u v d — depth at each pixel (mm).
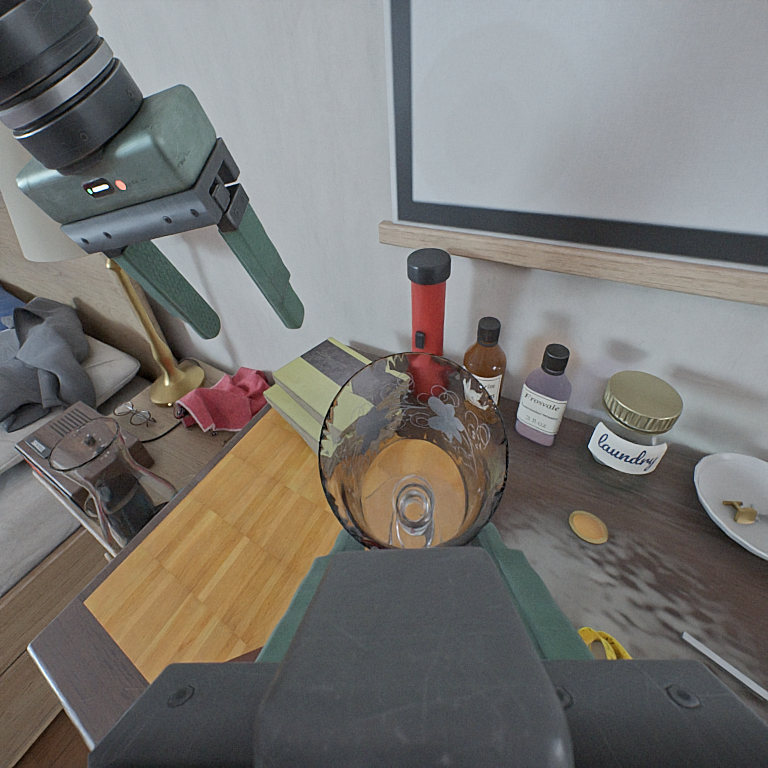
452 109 345
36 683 882
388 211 457
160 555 356
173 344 1064
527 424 414
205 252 722
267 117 478
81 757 909
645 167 294
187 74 510
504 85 315
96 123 166
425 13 317
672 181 290
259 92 464
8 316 1102
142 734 58
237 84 475
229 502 394
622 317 378
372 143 421
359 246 511
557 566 321
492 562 59
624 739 51
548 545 335
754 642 272
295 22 395
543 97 305
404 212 429
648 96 272
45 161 172
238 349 866
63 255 570
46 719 924
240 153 536
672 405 319
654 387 336
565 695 59
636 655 272
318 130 449
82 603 330
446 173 380
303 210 530
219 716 60
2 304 1241
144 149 170
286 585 326
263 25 415
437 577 54
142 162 175
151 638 303
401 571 57
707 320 340
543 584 112
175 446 740
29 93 152
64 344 888
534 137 323
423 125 367
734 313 327
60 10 146
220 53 464
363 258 518
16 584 821
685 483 371
